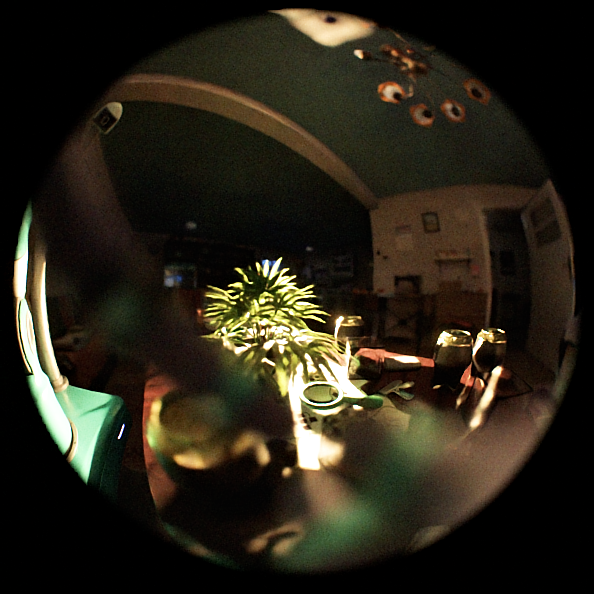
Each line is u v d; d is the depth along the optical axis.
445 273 1.640
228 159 1.411
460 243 1.432
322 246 5.639
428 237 1.783
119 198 1.292
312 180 1.973
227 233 4.100
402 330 2.111
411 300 2.024
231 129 0.957
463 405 0.134
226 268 4.652
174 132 0.740
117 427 0.087
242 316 0.228
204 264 4.252
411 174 1.450
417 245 1.921
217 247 4.502
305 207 2.831
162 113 0.440
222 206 2.592
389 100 0.380
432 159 1.037
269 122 0.843
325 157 1.317
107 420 0.075
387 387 0.253
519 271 1.354
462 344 0.177
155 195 1.688
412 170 1.367
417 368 0.299
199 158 1.264
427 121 0.365
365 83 0.419
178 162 1.205
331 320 2.591
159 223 2.715
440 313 1.409
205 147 1.116
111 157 0.508
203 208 2.542
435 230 1.679
